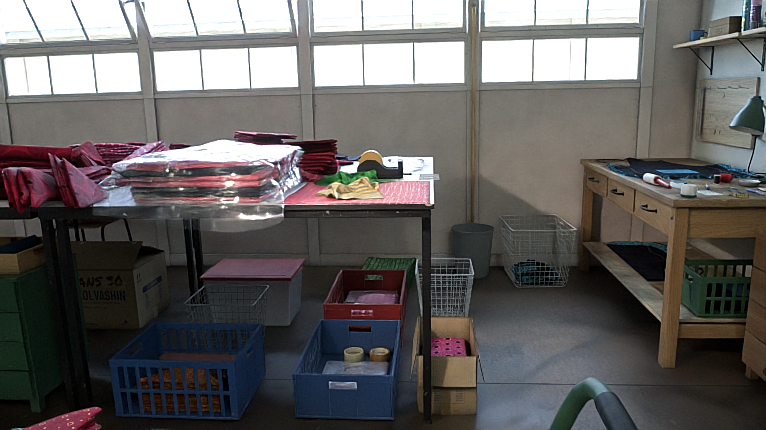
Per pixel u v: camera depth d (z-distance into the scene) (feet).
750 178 9.567
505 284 12.863
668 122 13.249
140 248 11.462
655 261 11.750
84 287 10.666
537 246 14.094
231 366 7.437
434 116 13.655
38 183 6.736
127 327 10.763
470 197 13.928
